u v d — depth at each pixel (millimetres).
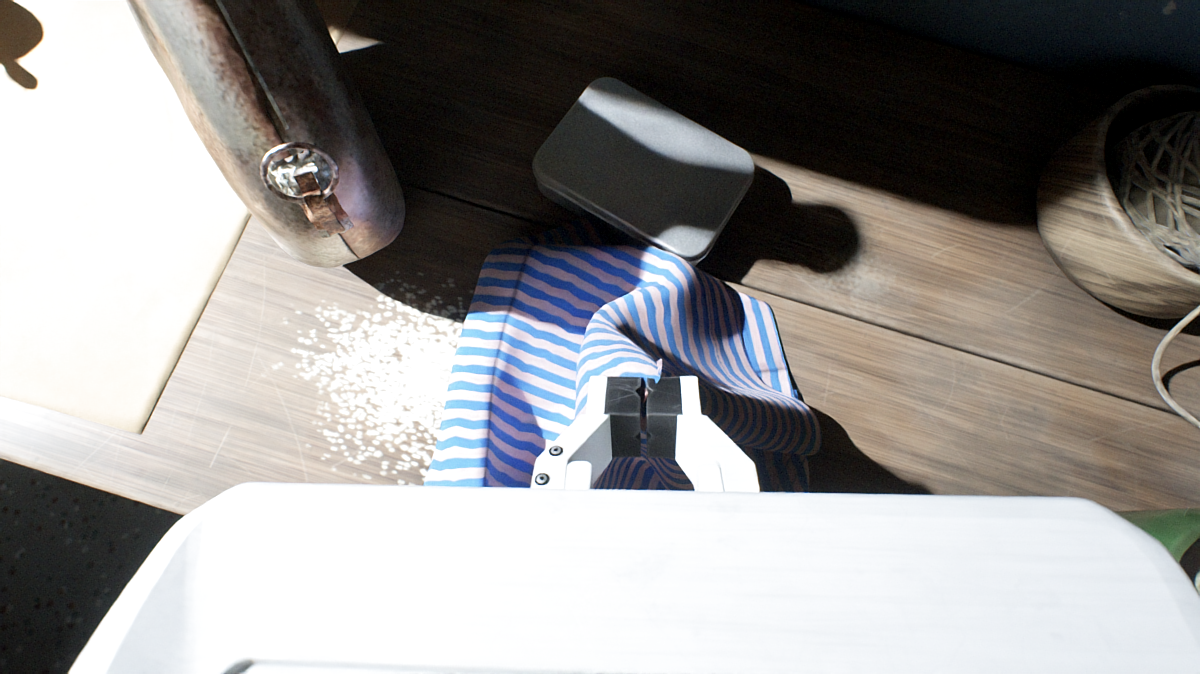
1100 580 108
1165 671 96
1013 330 312
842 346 302
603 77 315
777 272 312
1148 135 289
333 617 110
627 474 258
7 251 284
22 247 285
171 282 286
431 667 103
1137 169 290
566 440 151
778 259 315
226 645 107
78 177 298
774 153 335
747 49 356
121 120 310
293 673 105
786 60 355
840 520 120
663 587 111
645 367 177
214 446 265
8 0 326
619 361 190
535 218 312
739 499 126
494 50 342
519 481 263
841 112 347
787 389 289
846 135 342
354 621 109
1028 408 300
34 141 302
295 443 268
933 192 335
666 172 300
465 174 316
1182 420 304
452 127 324
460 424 249
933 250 323
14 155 299
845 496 126
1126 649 99
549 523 123
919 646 101
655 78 344
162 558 118
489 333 267
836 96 350
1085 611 104
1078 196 295
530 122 329
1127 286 293
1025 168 345
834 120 345
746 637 104
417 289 294
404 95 328
